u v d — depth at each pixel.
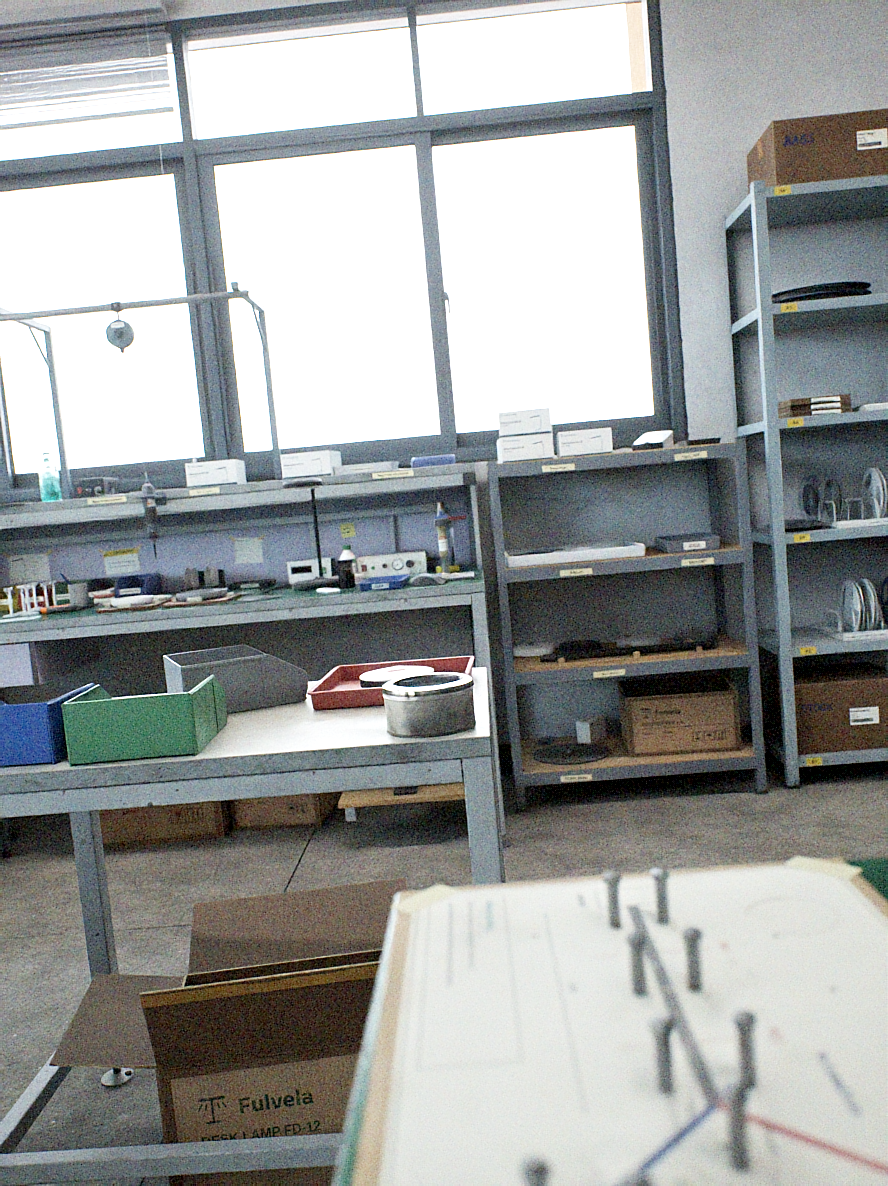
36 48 3.579
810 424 3.187
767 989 0.471
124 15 3.505
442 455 3.450
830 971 0.483
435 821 3.296
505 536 3.681
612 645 3.614
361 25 3.712
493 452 3.655
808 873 0.601
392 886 1.896
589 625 3.702
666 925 0.548
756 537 3.438
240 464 3.547
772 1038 0.430
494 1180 0.357
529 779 3.297
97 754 1.359
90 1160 1.410
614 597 3.689
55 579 3.700
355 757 1.333
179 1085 1.464
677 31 3.489
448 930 0.566
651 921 0.555
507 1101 0.403
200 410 3.725
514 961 0.522
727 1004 0.461
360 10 3.521
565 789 3.517
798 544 3.647
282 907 1.864
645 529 3.661
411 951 0.544
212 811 3.313
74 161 3.607
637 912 0.568
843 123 3.116
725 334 3.583
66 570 3.695
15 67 3.542
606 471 3.645
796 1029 0.435
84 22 3.528
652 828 3.046
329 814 3.447
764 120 3.508
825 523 3.276
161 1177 1.627
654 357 3.649
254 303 3.407
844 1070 0.403
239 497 3.406
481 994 0.491
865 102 3.490
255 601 2.970
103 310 3.203
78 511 3.430
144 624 2.972
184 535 3.667
